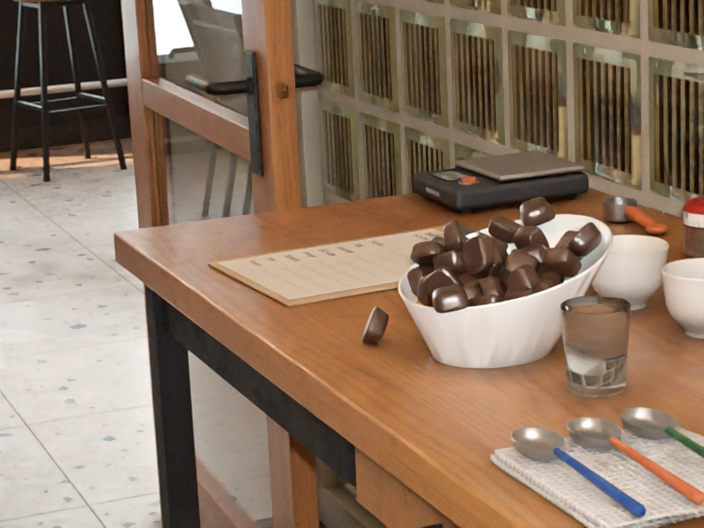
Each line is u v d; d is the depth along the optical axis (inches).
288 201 102.79
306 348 68.46
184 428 90.88
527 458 54.46
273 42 100.55
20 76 300.94
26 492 156.02
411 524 61.88
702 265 68.78
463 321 63.66
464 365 65.03
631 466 53.50
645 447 54.96
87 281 227.73
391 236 85.14
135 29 129.08
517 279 64.72
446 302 63.04
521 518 51.08
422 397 62.07
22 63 321.83
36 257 241.88
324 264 80.43
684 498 50.90
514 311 63.19
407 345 68.22
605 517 49.65
